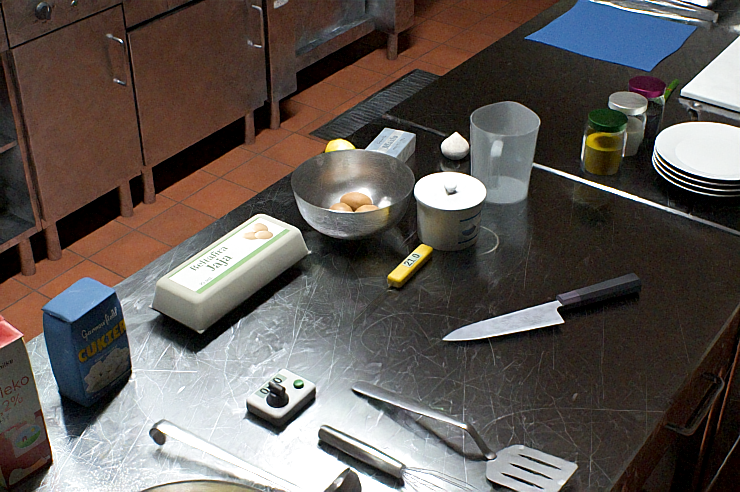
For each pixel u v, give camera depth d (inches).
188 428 53.55
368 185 70.82
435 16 189.01
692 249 66.78
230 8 134.07
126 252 127.57
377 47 177.70
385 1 165.92
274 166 144.66
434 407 54.83
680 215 70.43
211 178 142.03
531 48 92.56
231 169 144.01
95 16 116.30
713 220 69.58
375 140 75.72
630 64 89.72
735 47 91.48
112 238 130.09
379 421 53.98
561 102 83.86
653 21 97.65
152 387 56.11
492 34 182.30
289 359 58.01
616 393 55.68
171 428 51.70
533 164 75.88
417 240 67.65
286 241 63.04
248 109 144.04
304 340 59.36
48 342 53.19
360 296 62.75
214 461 51.65
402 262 64.45
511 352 58.48
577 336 59.62
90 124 121.16
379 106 159.15
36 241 129.56
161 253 127.39
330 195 70.50
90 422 53.89
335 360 57.94
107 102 122.18
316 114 157.43
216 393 55.73
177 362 57.79
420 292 63.07
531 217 69.89
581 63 89.99
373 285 63.65
